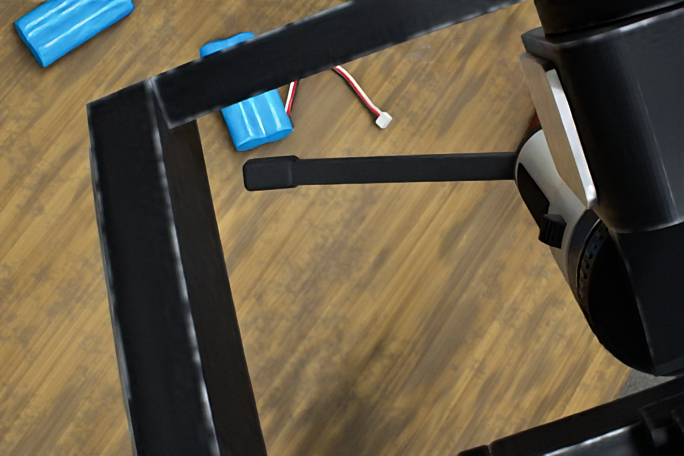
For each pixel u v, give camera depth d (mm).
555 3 131
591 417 171
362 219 611
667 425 151
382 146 626
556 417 605
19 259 561
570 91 123
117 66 603
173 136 135
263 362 577
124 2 595
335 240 604
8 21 595
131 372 115
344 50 130
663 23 115
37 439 538
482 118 646
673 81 117
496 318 613
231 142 606
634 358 220
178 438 111
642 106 118
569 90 124
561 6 130
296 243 599
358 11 128
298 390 577
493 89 653
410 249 613
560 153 144
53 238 568
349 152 620
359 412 581
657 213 121
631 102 118
